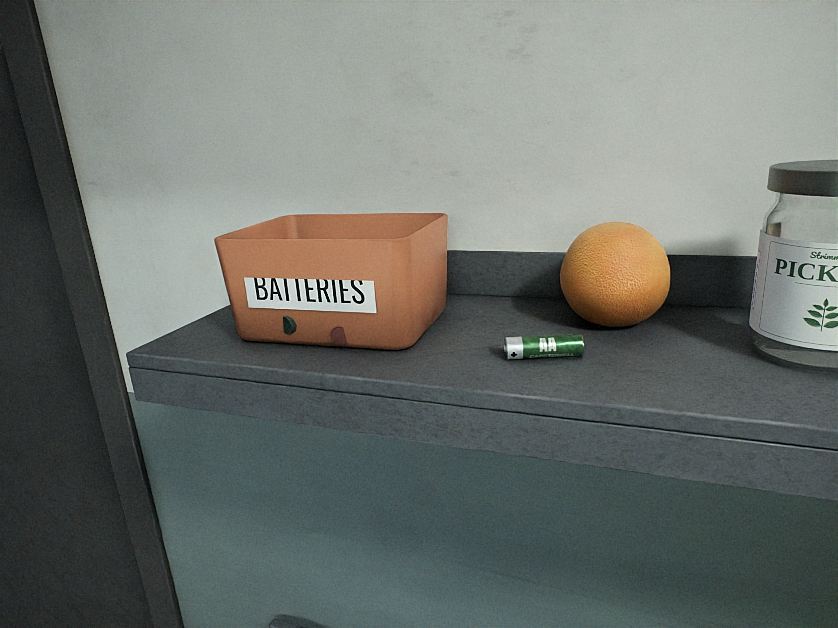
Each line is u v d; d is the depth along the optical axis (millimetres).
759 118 414
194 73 563
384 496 646
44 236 853
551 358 382
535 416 336
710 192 439
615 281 392
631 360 371
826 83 394
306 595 743
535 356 379
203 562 796
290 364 399
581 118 455
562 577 596
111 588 1082
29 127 646
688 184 443
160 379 436
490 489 593
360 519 669
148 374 439
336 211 556
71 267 692
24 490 1082
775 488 300
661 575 555
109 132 622
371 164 528
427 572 658
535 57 452
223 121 568
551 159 472
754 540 512
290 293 413
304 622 761
